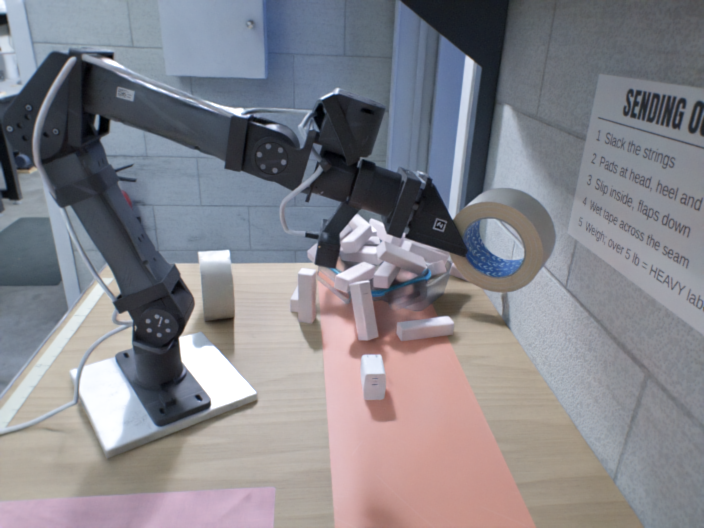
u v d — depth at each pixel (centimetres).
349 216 67.4
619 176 64.2
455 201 128.8
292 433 71.0
